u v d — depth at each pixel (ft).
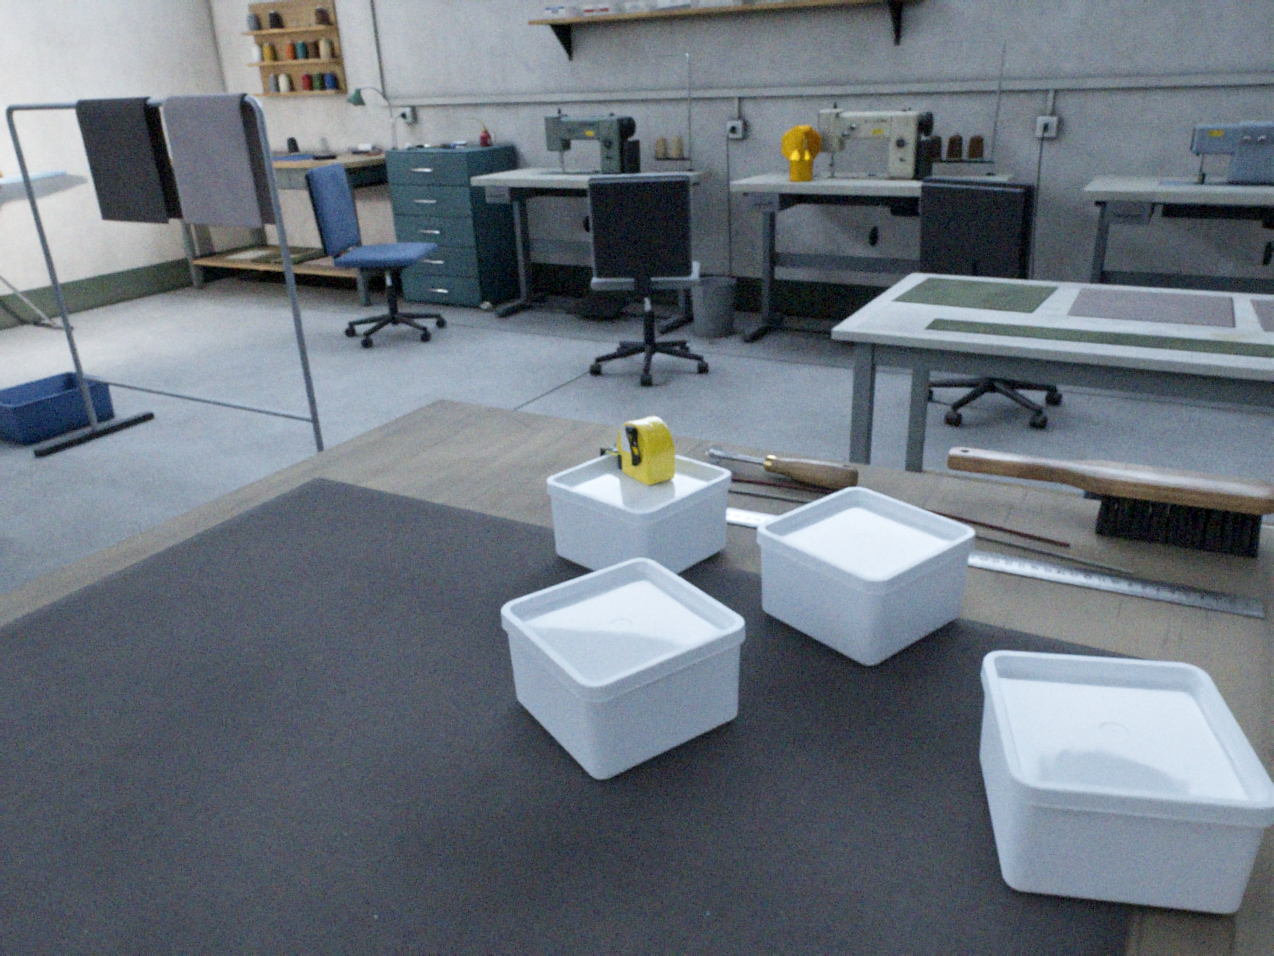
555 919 1.570
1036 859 1.531
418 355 16.094
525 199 18.400
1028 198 10.553
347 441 3.710
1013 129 14.773
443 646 2.337
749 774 1.874
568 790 1.851
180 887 1.662
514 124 19.028
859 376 6.971
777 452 3.437
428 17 19.098
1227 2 12.962
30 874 1.703
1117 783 1.503
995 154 15.022
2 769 1.972
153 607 2.567
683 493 2.597
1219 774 1.513
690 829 1.744
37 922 1.603
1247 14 12.905
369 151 20.374
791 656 2.242
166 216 10.486
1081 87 14.068
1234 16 12.979
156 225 21.508
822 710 2.050
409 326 18.011
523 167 19.287
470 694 2.151
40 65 18.864
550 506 3.081
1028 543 2.725
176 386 14.955
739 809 1.786
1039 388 12.517
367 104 20.611
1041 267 15.291
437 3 18.883
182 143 9.924
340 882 1.659
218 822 1.806
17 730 2.091
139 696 2.192
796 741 1.960
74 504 10.811
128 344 17.556
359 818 1.802
